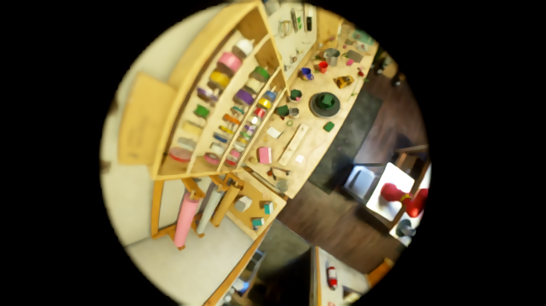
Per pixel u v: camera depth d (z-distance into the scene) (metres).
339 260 1.550
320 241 1.718
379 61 1.103
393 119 1.275
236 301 1.351
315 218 1.777
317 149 0.989
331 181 1.702
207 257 0.771
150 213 0.534
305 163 1.028
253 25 0.297
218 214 1.011
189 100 0.425
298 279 1.806
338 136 1.665
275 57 0.461
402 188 0.669
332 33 0.646
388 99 1.284
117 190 0.302
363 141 1.509
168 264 0.522
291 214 1.933
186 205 0.524
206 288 0.527
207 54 0.234
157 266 0.455
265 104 0.717
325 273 1.157
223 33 0.216
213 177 0.776
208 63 0.377
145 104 0.196
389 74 1.156
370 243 1.365
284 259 1.944
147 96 0.189
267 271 2.072
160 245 0.600
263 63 0.562
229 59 0.333
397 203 0.682
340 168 1.652
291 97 1.023
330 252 1.632
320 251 1.627
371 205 0.790
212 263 0.745
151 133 0.251
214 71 0.348
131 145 0.211
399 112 1.214
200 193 0.555
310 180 1.828
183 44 0.255
